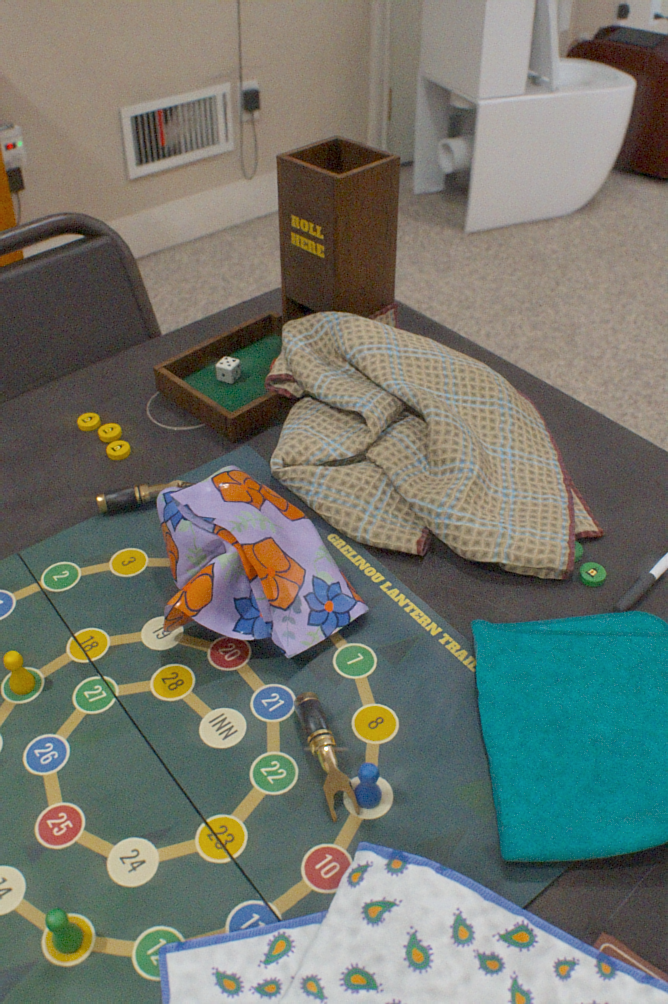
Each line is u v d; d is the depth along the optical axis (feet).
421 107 8.705
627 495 2.079
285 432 2.135
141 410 2.312
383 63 8.796
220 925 1.296
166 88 7.397
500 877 1.362
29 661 1.672
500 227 8.668
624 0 10.831
